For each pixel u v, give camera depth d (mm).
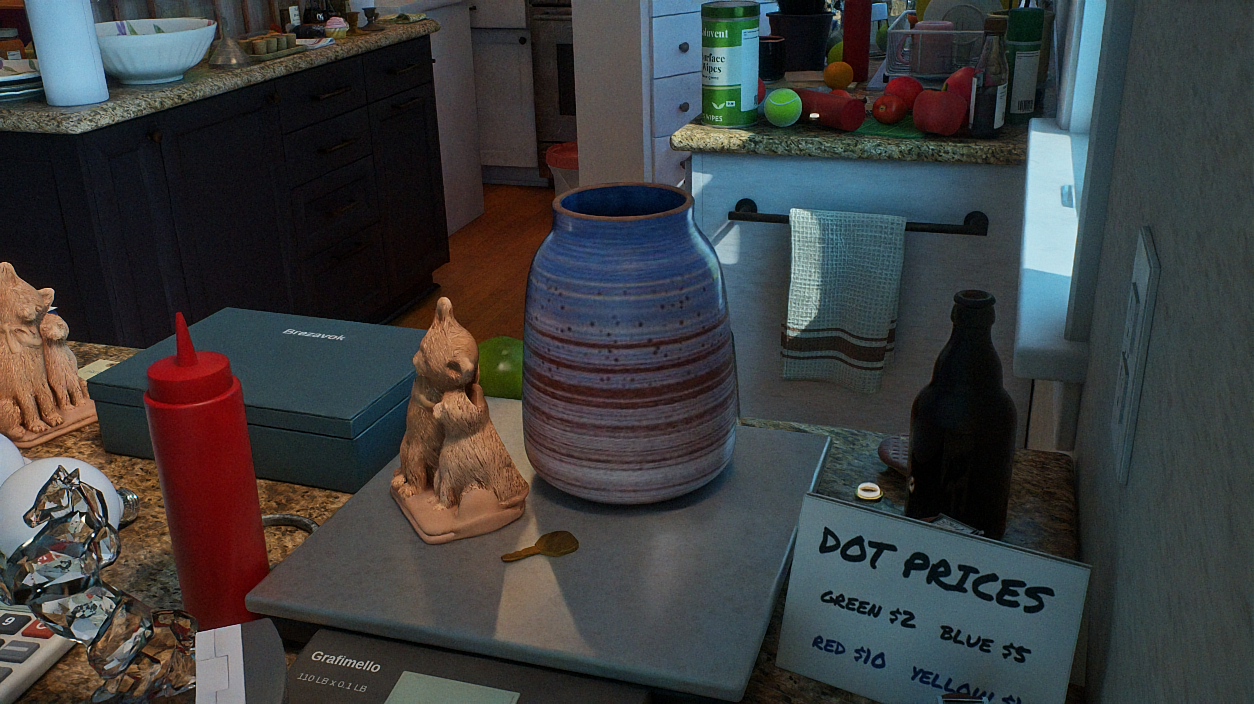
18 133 2431
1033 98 1997
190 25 2825
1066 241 1194
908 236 2003
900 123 2049
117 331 2557
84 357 1185
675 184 4098
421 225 3846
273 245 3079
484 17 5059
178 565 726
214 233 2846
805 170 2016
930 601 650
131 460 971
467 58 4732
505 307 3921
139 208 2594
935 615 648
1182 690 397
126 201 2554
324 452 900
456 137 4697
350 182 3400
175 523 710
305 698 655
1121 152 825
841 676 677
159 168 2633
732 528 768
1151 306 565
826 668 682
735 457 860
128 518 866
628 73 3945
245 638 594
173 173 2678
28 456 984
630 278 731
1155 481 505
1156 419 521
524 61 5125
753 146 2007
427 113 3798
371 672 667
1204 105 477
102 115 2412
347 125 3352
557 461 782
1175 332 491
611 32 3959
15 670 691
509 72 5175
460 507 763
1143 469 546
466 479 766
